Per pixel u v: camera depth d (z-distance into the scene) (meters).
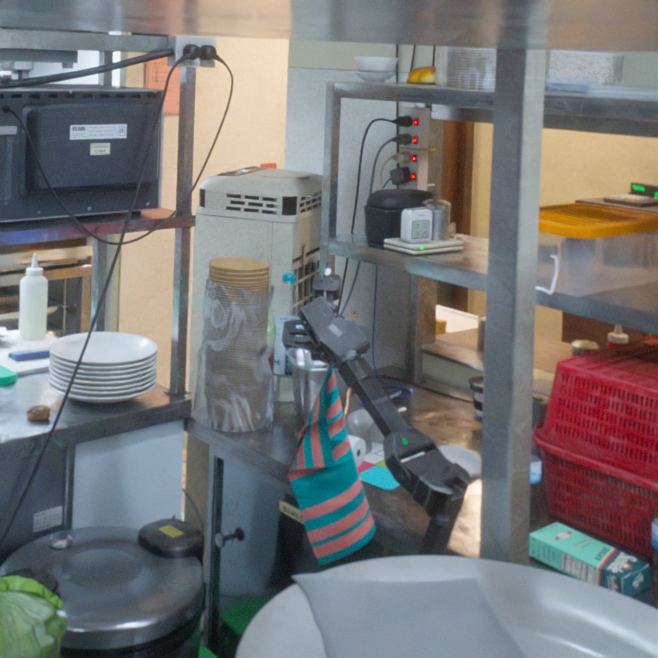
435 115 3.002
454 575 0.854
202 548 2.264
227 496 2.527
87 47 2.380
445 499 1.598
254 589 2.449
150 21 0.398
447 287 6.272
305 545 2.315
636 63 2.506
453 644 0.778
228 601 2.523
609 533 2.027
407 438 1.670
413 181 2.886
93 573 2.145
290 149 3.449
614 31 0.351
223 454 2.533
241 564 2.485
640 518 1.971
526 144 0.872
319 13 0.274
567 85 2.648
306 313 1.794
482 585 0.845
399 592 0.827
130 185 2.491
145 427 2.497
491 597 0.833
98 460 2.452
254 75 4.609
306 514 1.990
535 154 0.880
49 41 2.320
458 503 1.618
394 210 2.617
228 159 4.544
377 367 3.148
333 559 1.957
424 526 2.048
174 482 2.590
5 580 1.397
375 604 0.812
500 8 0.221
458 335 3.217
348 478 1.953
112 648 1.973
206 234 3.006
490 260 0.891
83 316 4.204
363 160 3.192
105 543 2.273
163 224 2.490
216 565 2.577
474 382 2.696
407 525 2.049
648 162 5.468
